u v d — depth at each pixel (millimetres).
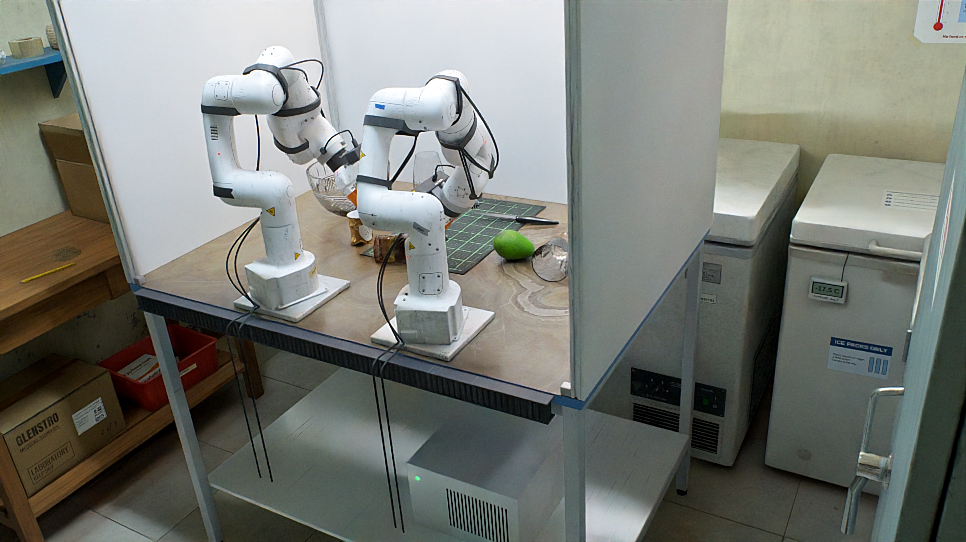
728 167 2415
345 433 2395
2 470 2160
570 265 1280
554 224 2084
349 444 2347
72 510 2506
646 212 1516
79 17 1720
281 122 1741
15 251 2402
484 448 1984
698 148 1775
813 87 2578
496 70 2149
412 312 1538
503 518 1862
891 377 2124
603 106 1231
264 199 1674
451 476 1899
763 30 2582
